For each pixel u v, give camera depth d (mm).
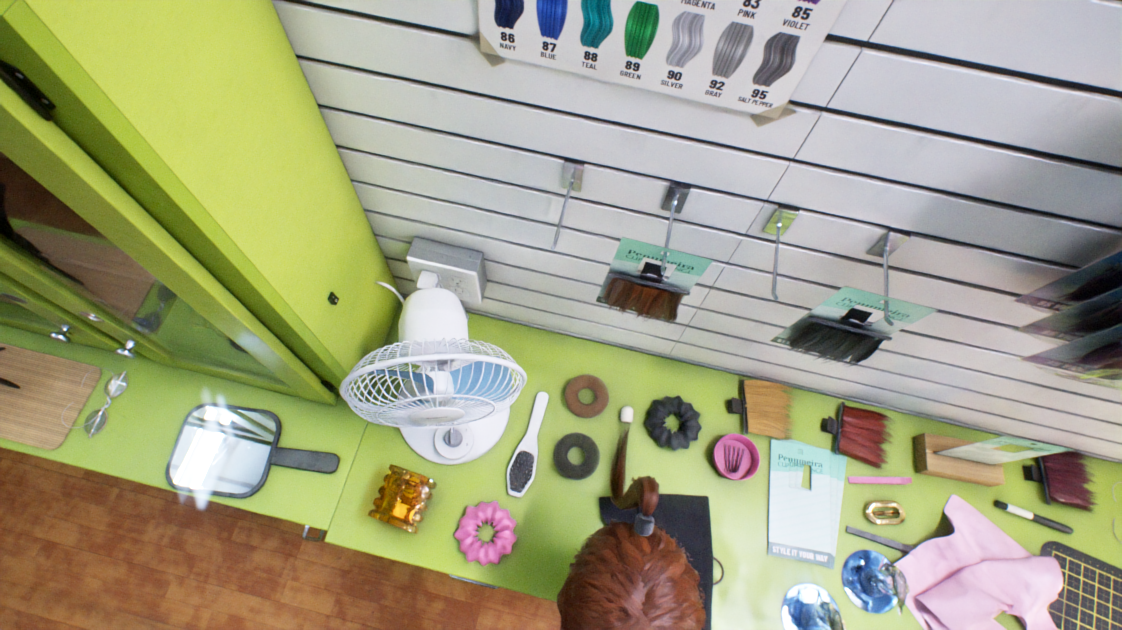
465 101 675
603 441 1133
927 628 1023
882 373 1049
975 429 1175
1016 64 487
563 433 1136
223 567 1843
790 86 553
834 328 794
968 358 932
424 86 671
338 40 636
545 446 1125
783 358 1087
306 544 1878
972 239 686
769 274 852
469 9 562
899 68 514
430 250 980
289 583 1832
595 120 661
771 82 554
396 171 833
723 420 1158
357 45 636
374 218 969
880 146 595
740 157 654
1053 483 1112
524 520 1070
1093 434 1073
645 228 817
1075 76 484
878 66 517
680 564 774
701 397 1175
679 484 1106
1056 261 687
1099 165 571
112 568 1830
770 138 619
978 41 477
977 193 621
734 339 1063
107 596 1799
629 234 840
